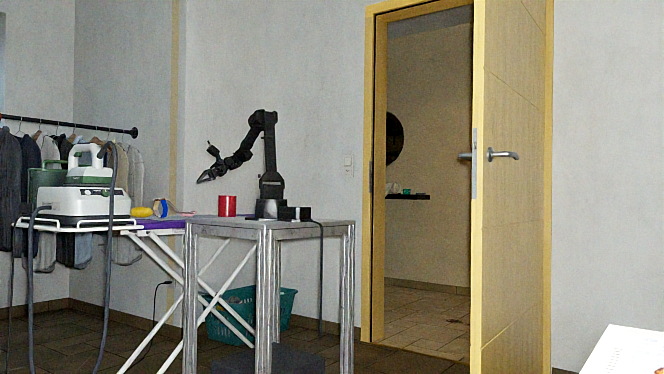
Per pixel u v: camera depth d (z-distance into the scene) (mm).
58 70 3730
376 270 3035
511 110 1848
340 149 3150
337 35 3182
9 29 3462
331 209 3184
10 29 3467
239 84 3358
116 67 3460
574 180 2335
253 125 2013
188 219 1893
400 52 4923
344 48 3147
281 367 1828
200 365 2549
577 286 2319
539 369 2306
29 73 3566
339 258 3138
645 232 2164
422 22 4509
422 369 2536
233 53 3312
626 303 2201
